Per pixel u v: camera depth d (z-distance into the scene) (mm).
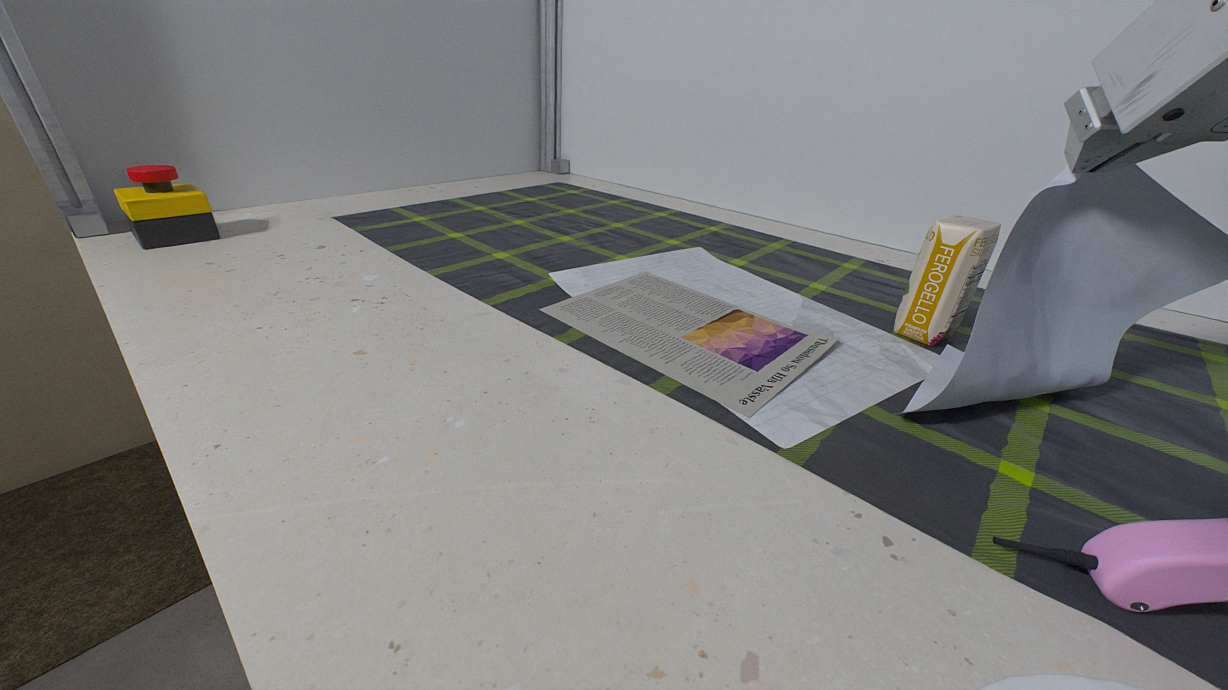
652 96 851
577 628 193
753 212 789
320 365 351
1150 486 279
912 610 206
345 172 785
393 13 753
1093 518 255
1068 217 319
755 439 298
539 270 531
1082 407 345
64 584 1040
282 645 184
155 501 1230
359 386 330
